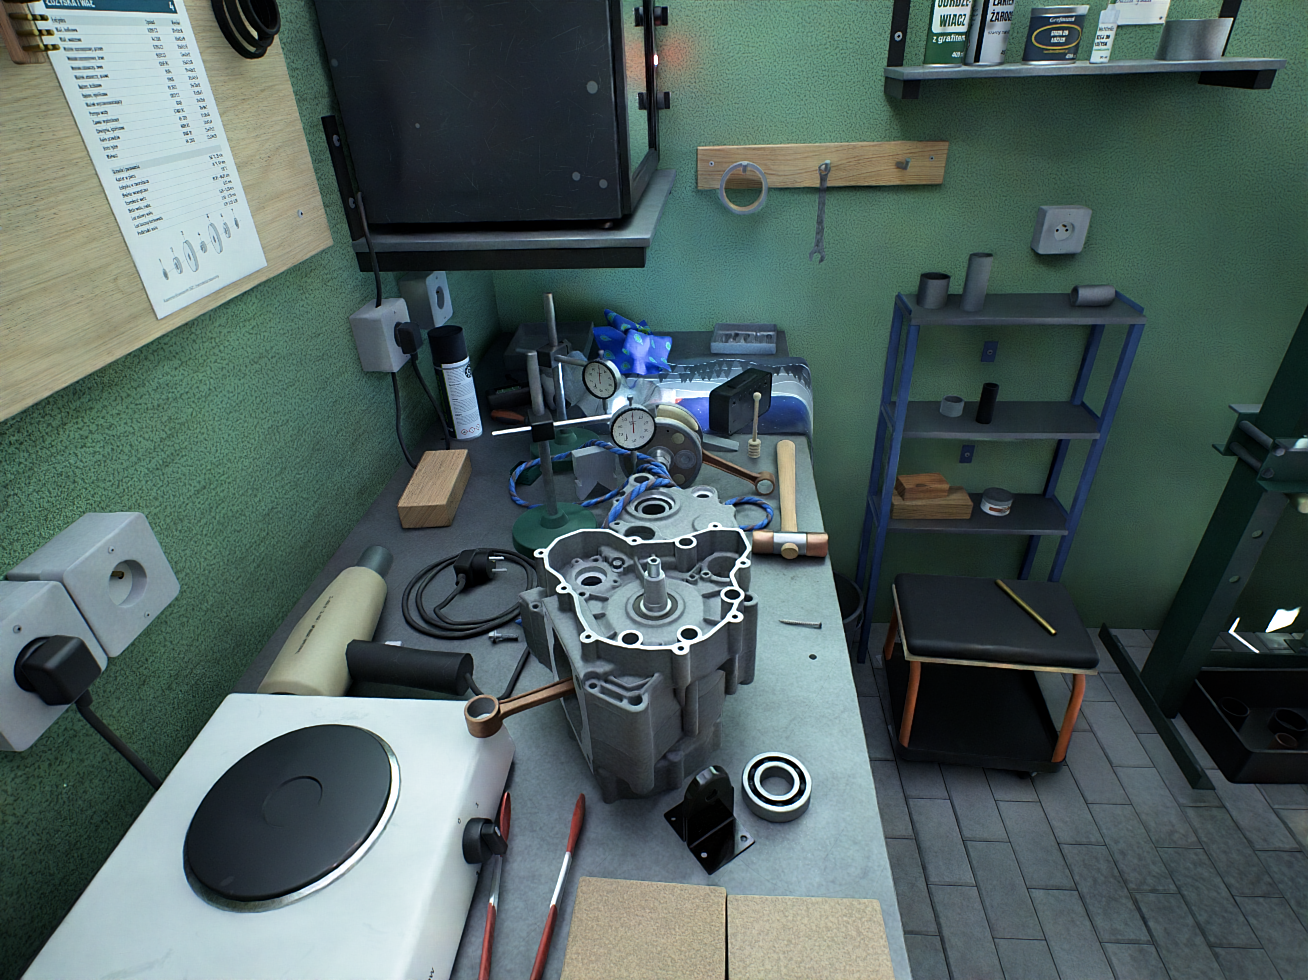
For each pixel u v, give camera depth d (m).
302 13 0.896
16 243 0.506
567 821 0.630
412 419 1.235
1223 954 1.332
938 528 1.726
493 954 0.540
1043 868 1.483
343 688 0.723
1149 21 1.298
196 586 0.728
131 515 0.588
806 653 0.791
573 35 0.895
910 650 1.504
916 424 1.626
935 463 1.820
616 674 0.579
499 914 0.564
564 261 1.016
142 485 0.658
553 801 0.648
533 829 0.625
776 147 1.443
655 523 0.731
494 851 0.571
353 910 0.498
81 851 0.597
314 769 0.584
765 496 1.063
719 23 1.355
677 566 0.687
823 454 1.832
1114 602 2.011
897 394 1.729
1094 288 1.460
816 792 0.646
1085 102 1.376
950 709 1.727
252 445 0.813
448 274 1.388
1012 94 1.379
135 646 0.652
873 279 1.588
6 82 0.496
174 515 0.697
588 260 1.013
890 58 1.359
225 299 0.722
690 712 0.613
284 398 0.872
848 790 0.646
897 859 1.511
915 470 1.836
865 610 1.884
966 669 1.833
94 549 0.550
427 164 0.990
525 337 1.669
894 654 1.886
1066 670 1.472
